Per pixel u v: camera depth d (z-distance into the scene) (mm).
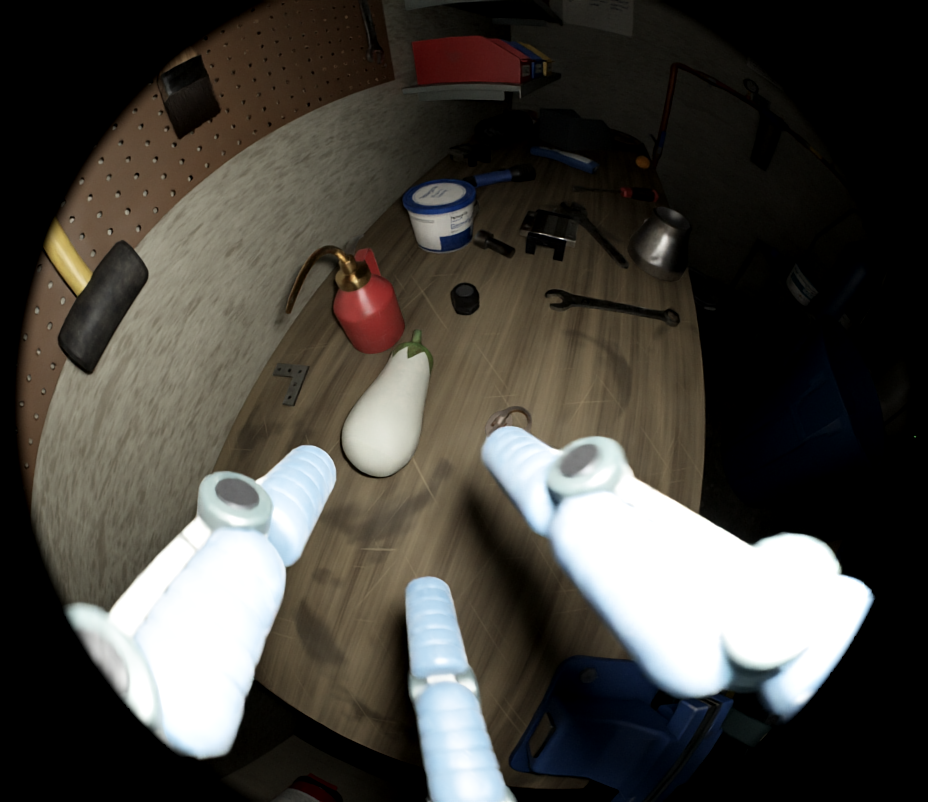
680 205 1134
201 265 248
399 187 578
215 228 244
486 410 355
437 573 282
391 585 278
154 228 163
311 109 252
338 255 276
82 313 86
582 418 343
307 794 211
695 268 1410
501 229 503
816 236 642
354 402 370
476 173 623
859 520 708
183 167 147
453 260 470
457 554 290
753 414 929
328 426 358
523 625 253
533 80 421
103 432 160
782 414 724
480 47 306
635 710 157
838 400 419
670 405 342
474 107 714
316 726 681
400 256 485
